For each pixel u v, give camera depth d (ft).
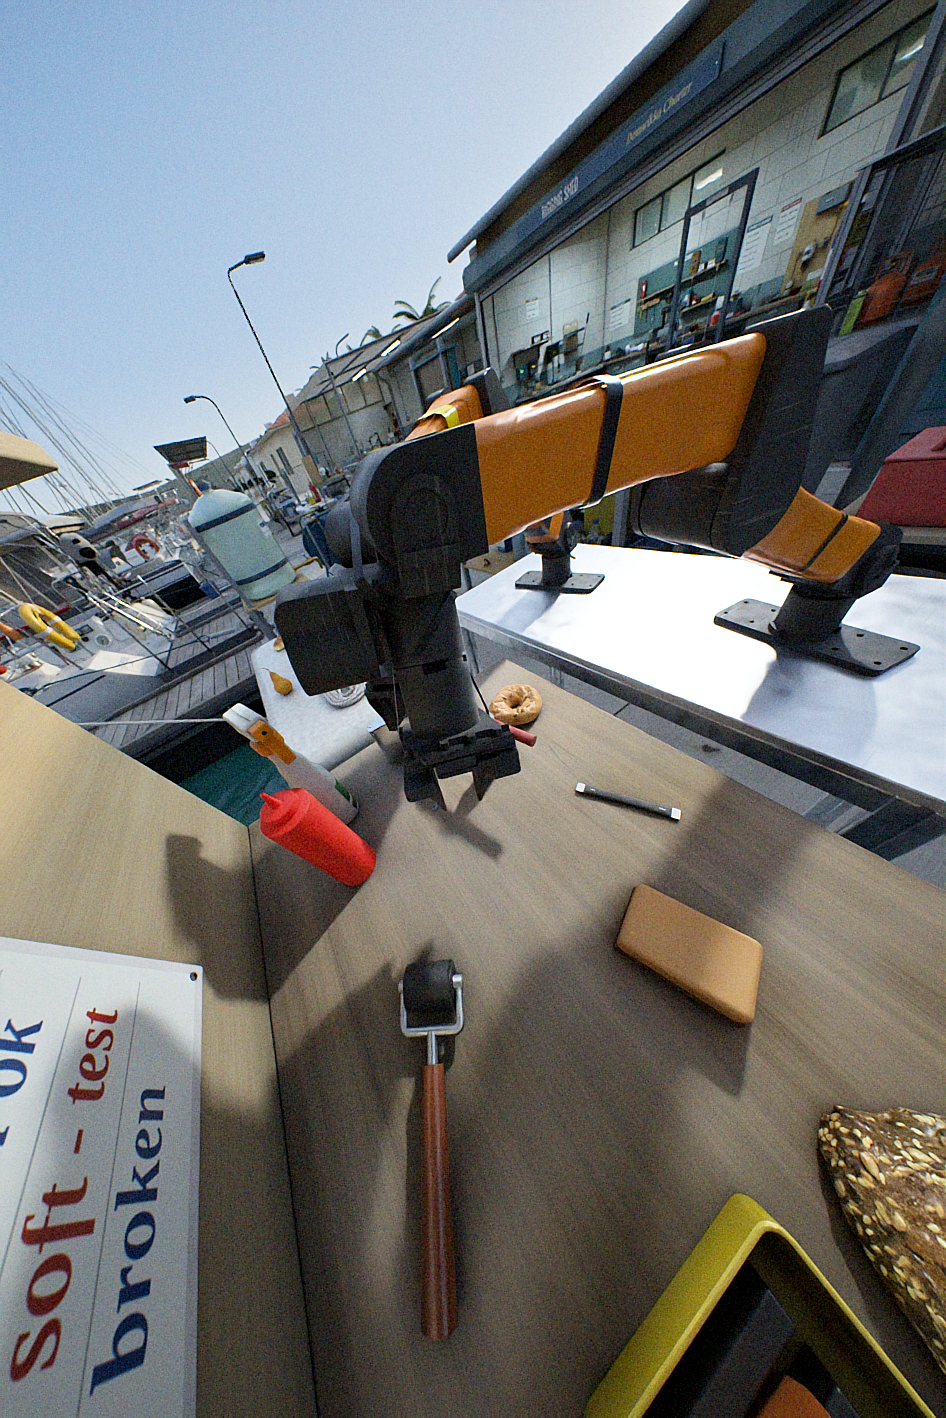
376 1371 0.630
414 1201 0.754
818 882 0.933
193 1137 0.693
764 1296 0.527
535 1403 0.571
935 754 0.986
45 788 0.901
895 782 0.968
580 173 11.097
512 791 1.423
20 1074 0.539
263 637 11.949
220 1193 0.697
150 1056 0.713
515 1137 0.776
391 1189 0.776
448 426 1.130
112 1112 0.607
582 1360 0.584
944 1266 0.506
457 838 1.346
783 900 0.928
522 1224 0.694
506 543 8.477
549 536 1.960
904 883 0.882
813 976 0.815
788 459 0.674
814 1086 0.708
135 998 0.756
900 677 1.181
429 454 0.484
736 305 15.444
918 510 3.123
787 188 13.577
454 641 0.721
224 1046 0.901
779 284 14.983
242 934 1.224
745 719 1.241
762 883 0.967
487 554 8.933
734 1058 0.764
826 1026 0.757
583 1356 0.586
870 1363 0.513
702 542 0.808
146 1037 0.728
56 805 0.899
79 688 11.189
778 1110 0.700
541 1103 0.800
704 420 0.615
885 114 11.431
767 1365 0.493
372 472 0.485
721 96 8.631
